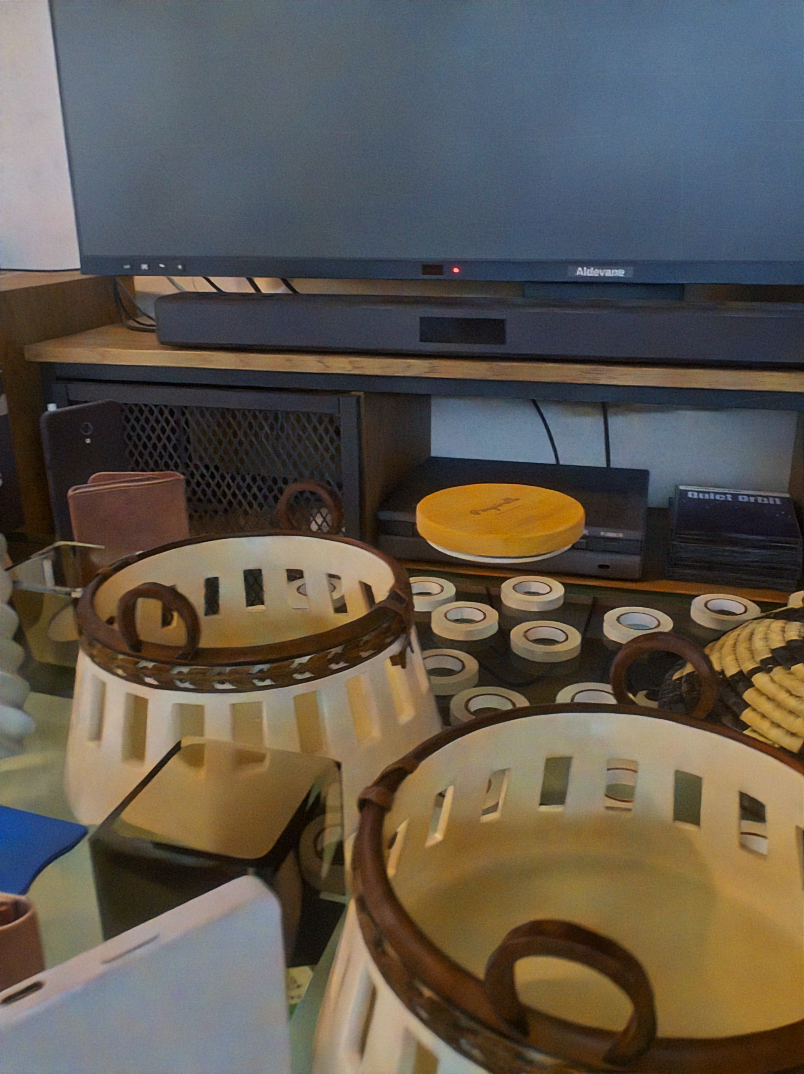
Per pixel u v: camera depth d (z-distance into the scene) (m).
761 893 0.381
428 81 1.006
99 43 1.084
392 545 1.089
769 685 0.501
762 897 0.381
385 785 0.325
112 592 0.521
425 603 0.697
